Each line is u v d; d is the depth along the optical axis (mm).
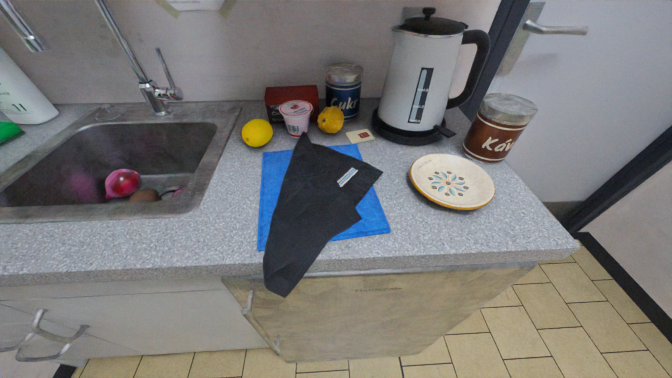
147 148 664
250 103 692
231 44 605
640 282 1153
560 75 763
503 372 982
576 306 1164
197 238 374
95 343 745
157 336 726
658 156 972
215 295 524
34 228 386
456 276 420
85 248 361
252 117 636
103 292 482
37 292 467
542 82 776
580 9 637
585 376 975
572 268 1301
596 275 1274
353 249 362
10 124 551
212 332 726
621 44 706
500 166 500
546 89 794
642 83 797
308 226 379
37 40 356
